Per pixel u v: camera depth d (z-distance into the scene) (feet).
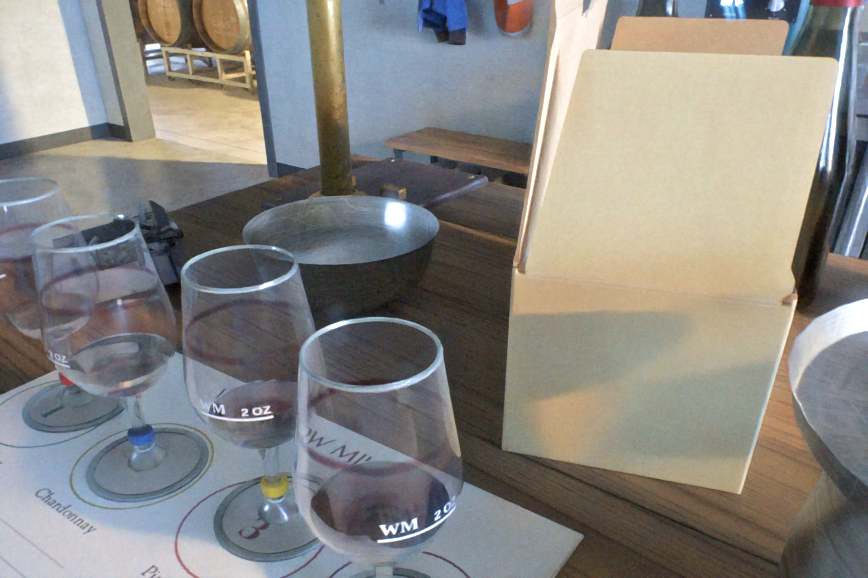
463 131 10.248
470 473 1.328
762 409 1.174
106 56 14.676
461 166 9.657
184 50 20.772
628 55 1.012
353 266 1.657
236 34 19.070
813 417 0.703
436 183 2.744
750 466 1.342
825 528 0.737
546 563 1.129
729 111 0.999
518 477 1.318
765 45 1.486
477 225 2.451
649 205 1.079
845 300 1.941
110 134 15.833
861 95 5.628
